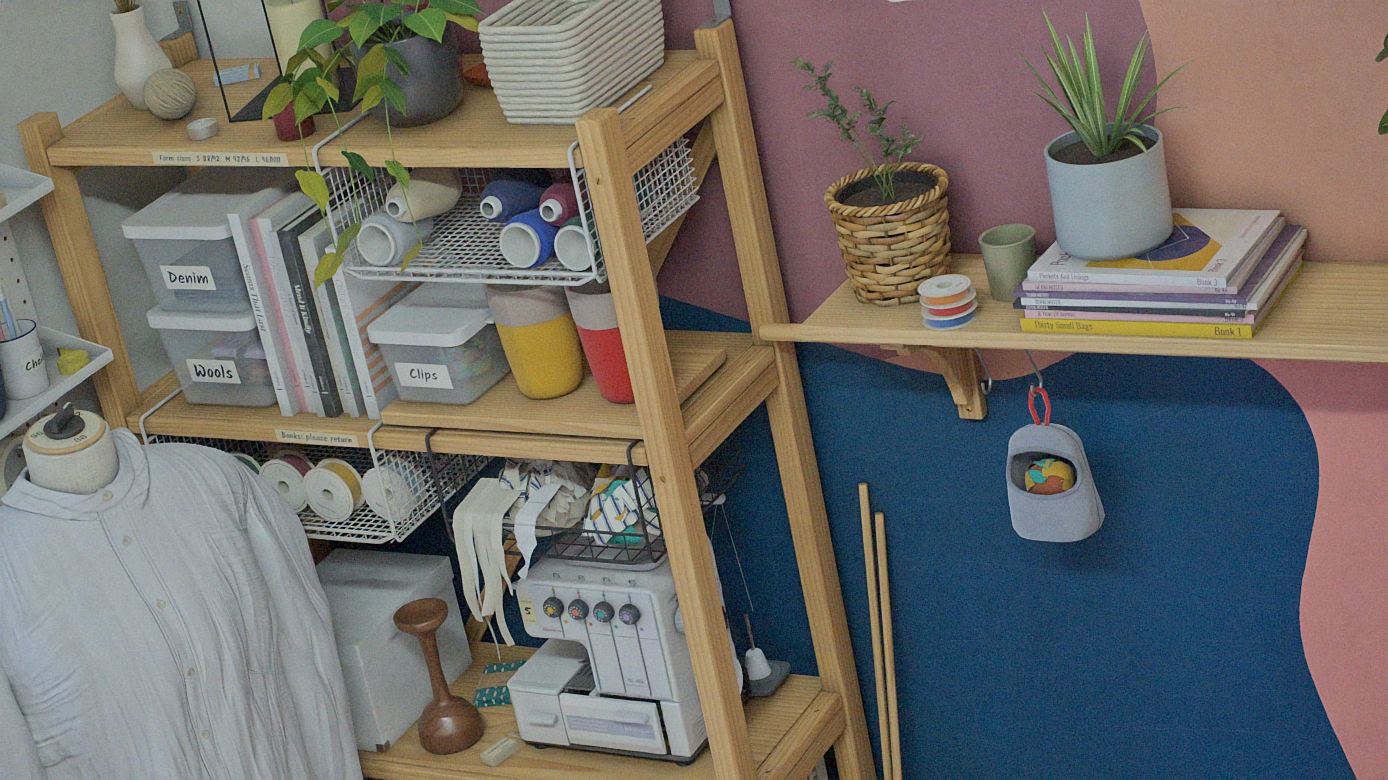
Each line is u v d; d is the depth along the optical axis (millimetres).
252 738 3563
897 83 3472
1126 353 3365
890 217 3368
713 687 3561
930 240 3396
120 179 3966
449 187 3530
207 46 3960
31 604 3394
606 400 3536
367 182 3563
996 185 3471
